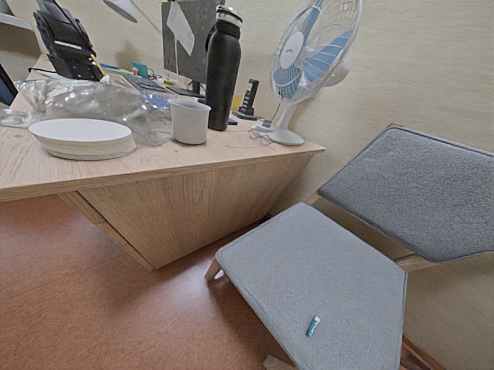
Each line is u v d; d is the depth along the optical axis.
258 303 0.317
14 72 0.833
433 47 0.359
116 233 0.326
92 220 0.263
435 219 0.388
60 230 0.705
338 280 0.394
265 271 0.365
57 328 0.474
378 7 0.398
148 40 1.007
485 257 0.414
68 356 0.438
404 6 0.368
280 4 0.563
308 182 0.747
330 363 0.264
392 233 0.459
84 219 0.773
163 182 0.283
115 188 0.237
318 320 0.302
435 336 0.574
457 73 0.348
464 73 0.342
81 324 0.492
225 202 0.508
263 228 0.480
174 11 0.277
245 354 0.523
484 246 0.348
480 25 0.310
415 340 0.635
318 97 0.579
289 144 0.496
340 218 0.689
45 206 0.780
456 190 0.349
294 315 0.307
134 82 0.697
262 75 0.725
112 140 0.210
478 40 0.317
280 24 0.587
